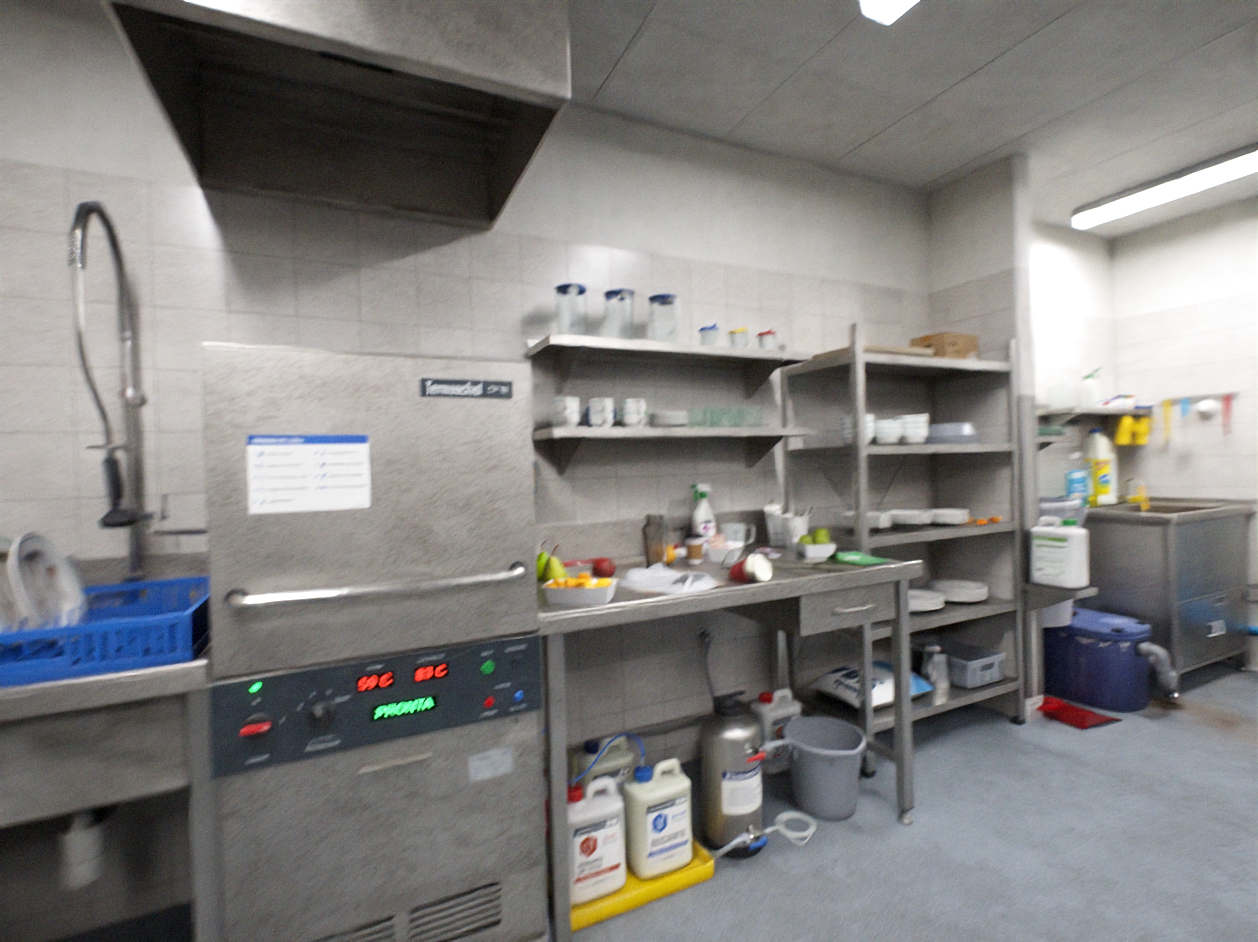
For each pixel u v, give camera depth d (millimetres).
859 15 1818
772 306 2633
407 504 1241
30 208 1570
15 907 1549
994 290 2775
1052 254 3540
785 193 2668
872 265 2899
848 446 2306
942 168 2808
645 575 1853
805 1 1760
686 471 2436
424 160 1985
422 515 1254
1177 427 3551
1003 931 1518
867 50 1979
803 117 2356
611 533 2265
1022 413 2689
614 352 2228
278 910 1149
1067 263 3606
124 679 1066
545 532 2152
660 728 2289
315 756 1167
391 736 1227
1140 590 3006
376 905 1224
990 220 2782
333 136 1868
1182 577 2926
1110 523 3120
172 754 1149
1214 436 3400
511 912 1345
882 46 1962
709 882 1726
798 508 2439
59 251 1595
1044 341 3502
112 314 1642
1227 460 3353
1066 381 3595
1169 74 2152
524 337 2146
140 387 1668
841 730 2184
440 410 1271
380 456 1219
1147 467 3690
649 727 2273
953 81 2157
